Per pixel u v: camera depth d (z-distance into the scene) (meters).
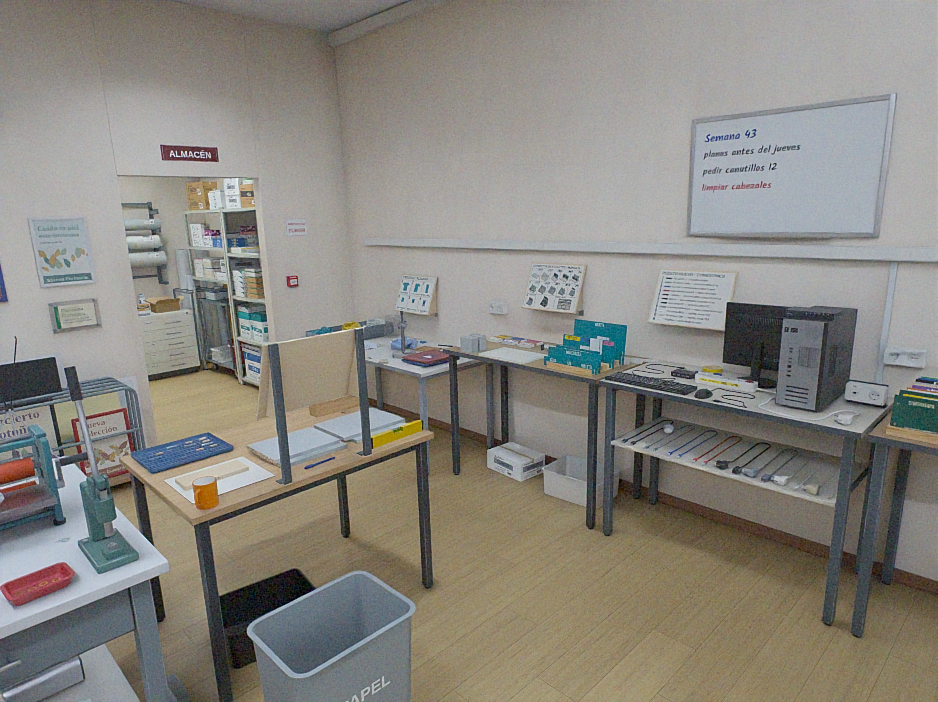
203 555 2.143
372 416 2.962
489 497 3.916
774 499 3.280
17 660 1.420
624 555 3.220
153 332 6.911
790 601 2.810
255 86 4.846
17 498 1.745
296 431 2.786
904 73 2.563
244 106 4.808
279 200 5.126
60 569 1.577
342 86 5.298
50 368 4.022
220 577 3.128
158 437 5.174
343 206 5.565
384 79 4.893
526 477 4.158
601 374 3.334
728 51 3.035
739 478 2.794
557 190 3.909
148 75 4.307
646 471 3.820
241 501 2.188
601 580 3.010
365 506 3.844
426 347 4.795
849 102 2.704
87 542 1.694
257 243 6.765
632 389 3.086
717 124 3.125
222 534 3.553
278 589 2.850
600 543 3.342
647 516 3.618
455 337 4.854
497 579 3.043
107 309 4.340
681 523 3.528
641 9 3.307
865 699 2.246
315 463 2.477
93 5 4.022
